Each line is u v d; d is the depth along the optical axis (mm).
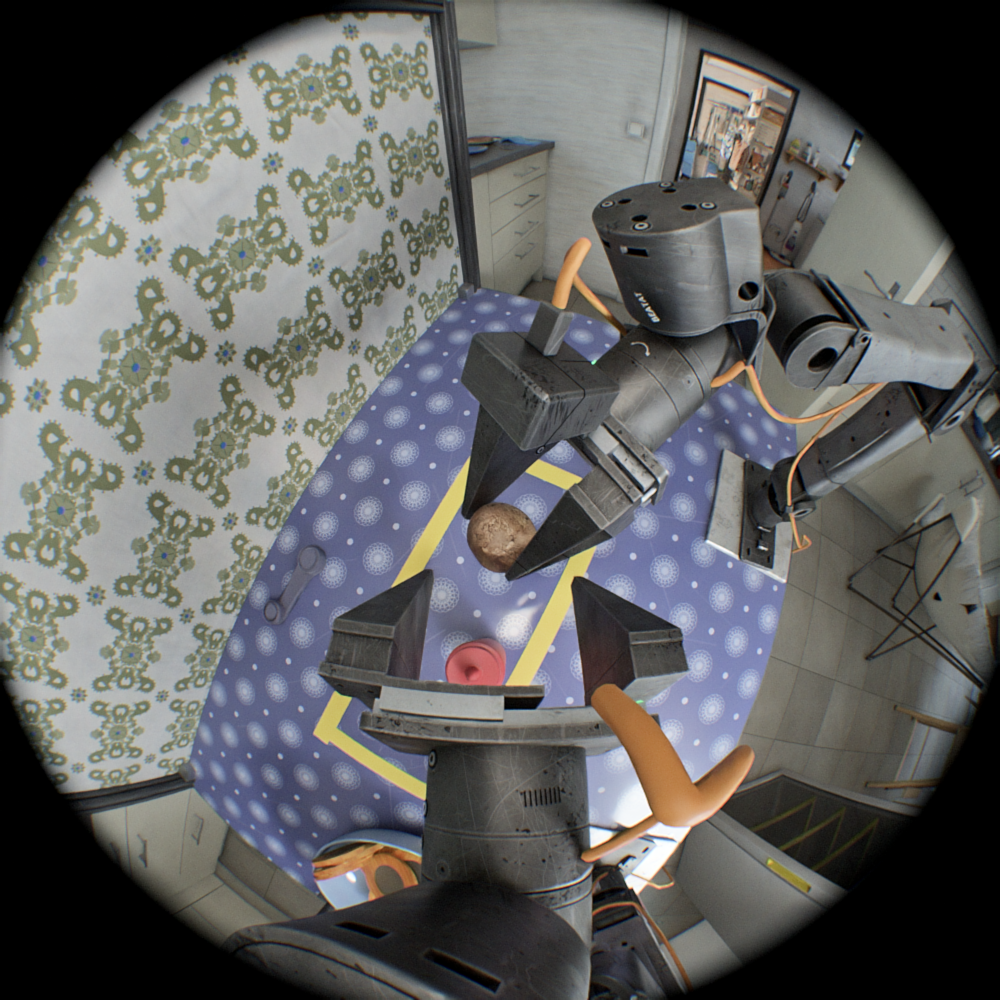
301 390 421
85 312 91
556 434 114
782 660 951
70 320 79
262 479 417
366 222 348
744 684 373
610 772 347
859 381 121
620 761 352
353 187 286
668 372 149
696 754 342
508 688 100
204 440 297
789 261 2192
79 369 110
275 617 416
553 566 459
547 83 614
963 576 307
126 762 176
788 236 1851
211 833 523
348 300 413
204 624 367
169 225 124
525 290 1715
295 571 454
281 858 268
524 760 86
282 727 375
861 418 211
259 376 339
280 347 349
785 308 121
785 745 802
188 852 362
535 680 404
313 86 118
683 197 85
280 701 391
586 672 160
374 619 119
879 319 88
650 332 155
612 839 63
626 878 257
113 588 202
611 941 113
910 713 536
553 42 385
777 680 923
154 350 187
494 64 554
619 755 356
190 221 142
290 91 105
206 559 352
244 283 249
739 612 415
